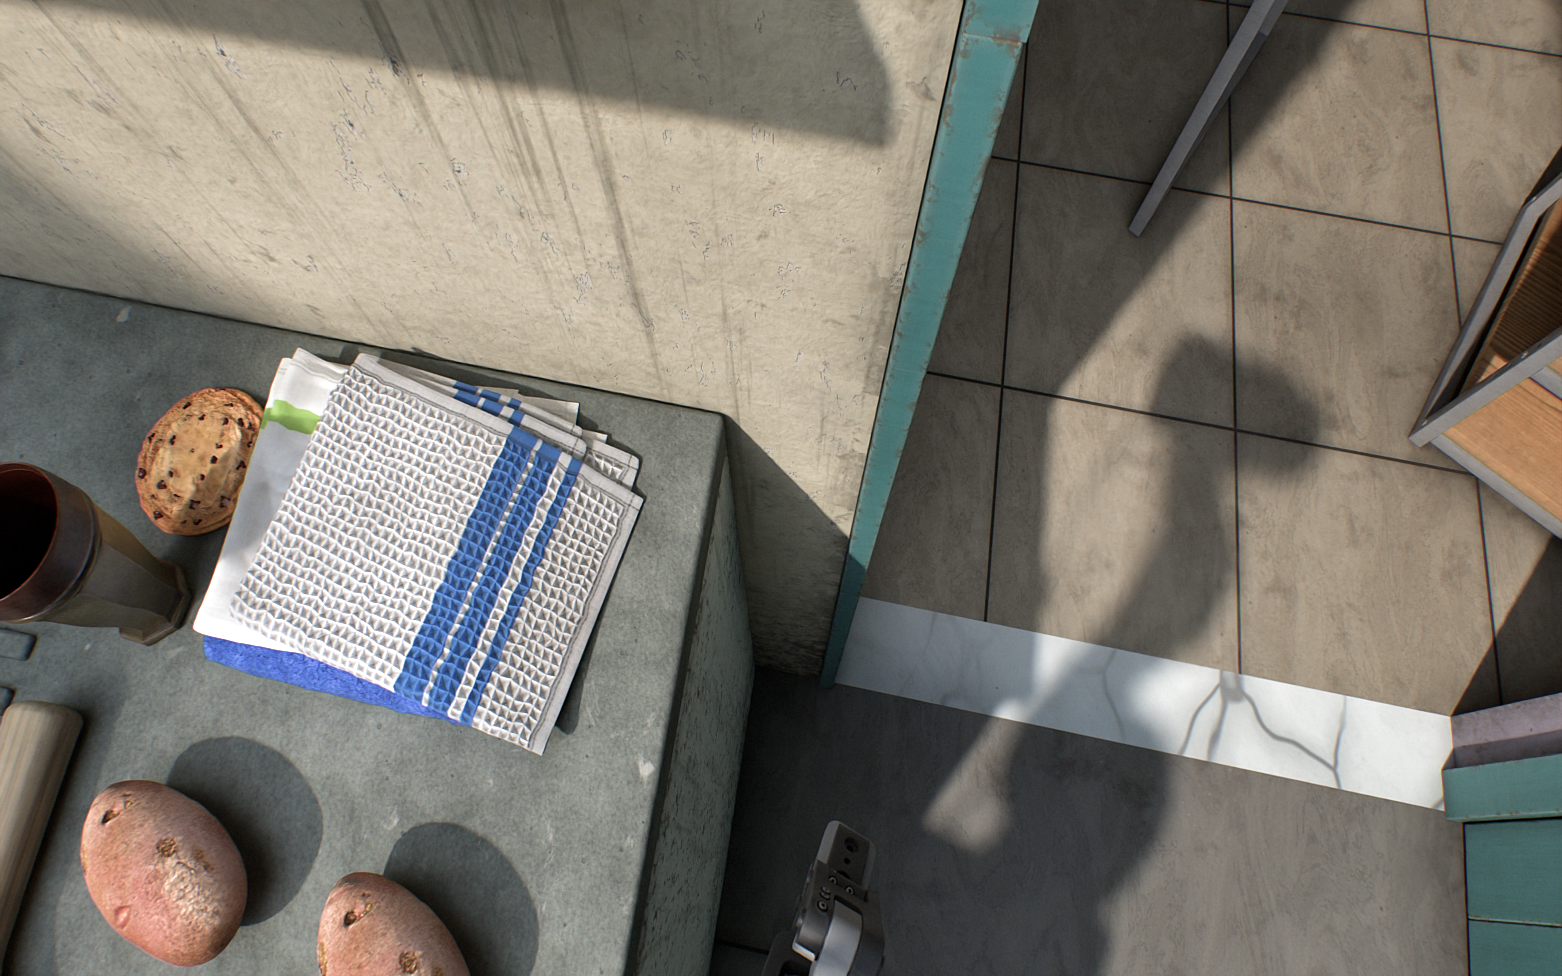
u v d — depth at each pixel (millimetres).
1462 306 1431
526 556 490
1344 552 1302
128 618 470
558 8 299
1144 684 1242
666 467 531
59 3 345
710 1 284
